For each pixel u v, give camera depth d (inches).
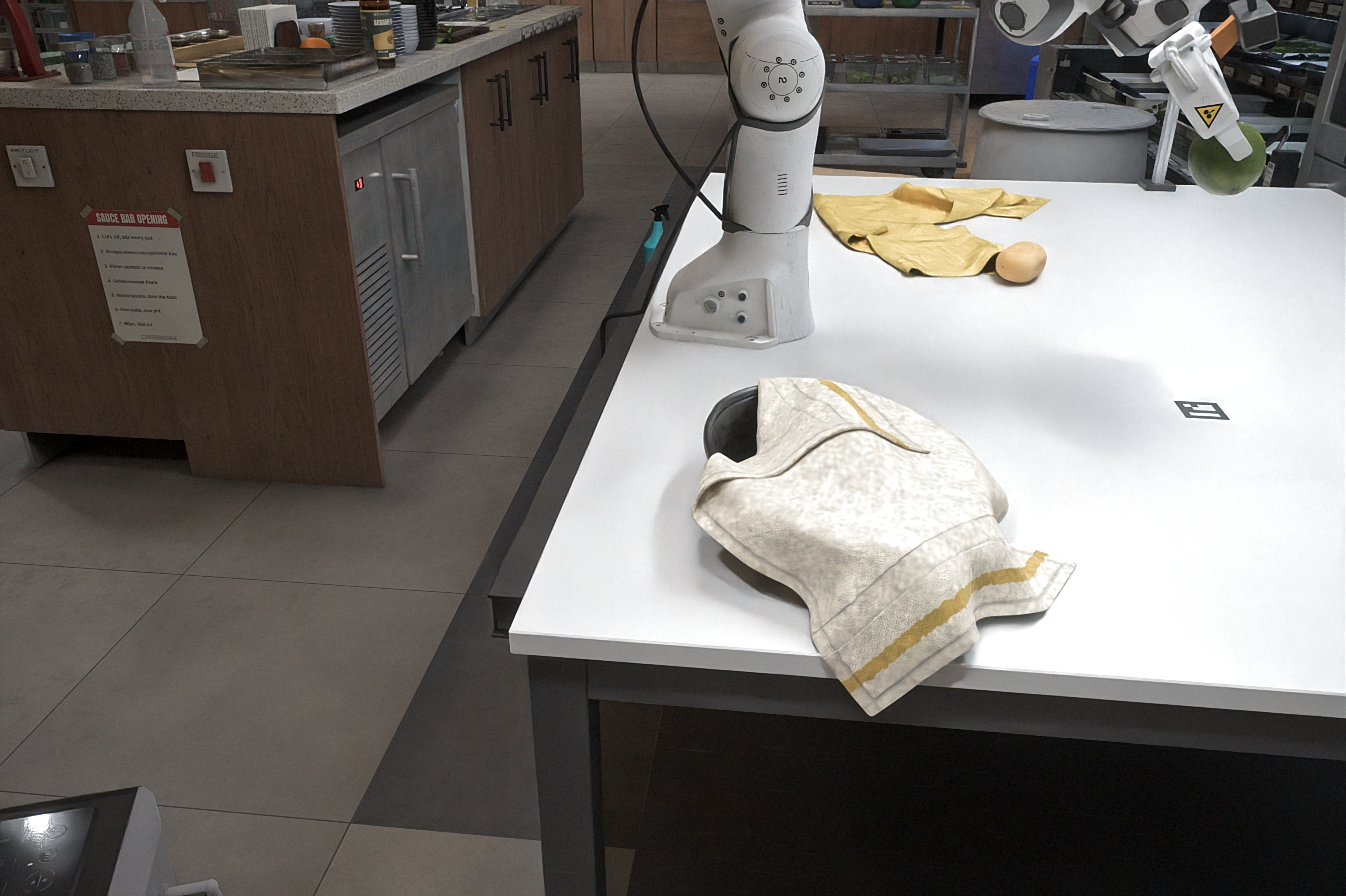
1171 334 54.54
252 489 97.18
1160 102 159.70
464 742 67.05
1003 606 31.54
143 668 73.71
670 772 51.92
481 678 72.76
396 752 66.23
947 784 51.21
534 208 150.10
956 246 68.27
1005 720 31.24
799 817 49.30
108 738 67.35
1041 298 59.82
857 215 76.69
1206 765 52.38
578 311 142.28
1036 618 32.11
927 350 52.45
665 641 31.06
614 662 32.05
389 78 91.68
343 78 85.51
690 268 54.06
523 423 110.15
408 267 103.98
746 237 51.76
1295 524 37.18
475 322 132.07
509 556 35.46
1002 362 51.01
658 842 47.94
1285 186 102.33
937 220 75.40
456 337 133.22
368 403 93.52
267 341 91.88
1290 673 29.75
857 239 70.79
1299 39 155.53
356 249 91.89
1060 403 46.62
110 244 89.31
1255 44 37.80
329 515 92.90
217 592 82.13
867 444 34.05
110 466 101.30
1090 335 54.40
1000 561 31.40
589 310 142.65
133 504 94.64
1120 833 48.44
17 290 92.42
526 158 144.05
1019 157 111.17
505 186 134.08
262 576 84.16
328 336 90.98
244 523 91.64
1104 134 107.95
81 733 67.77
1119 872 46.44
